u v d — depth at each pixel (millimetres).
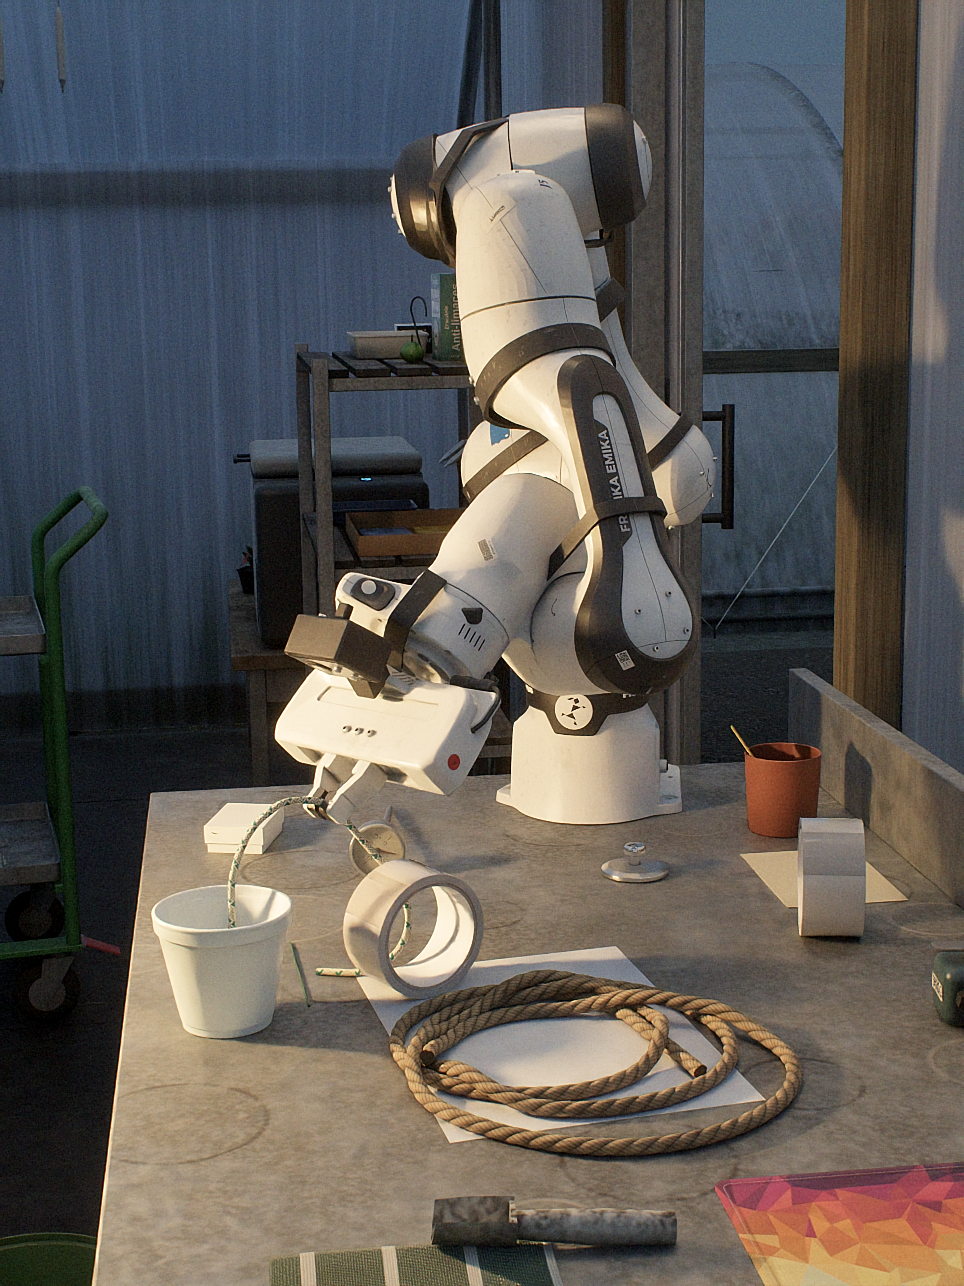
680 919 1582
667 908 1609
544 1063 1302
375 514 4040
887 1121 1207
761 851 1759
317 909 1622
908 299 2134
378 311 5781
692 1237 1069
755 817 1807
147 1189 1135
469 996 1406
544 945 1527
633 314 3414
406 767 1371
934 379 2082
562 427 1455
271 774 5436
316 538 3951
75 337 5676
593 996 1378
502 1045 1333
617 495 1438
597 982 1392
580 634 1431
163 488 5796
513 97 4852
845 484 2202
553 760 1860
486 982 1450
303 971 1480
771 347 7797
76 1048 3552
